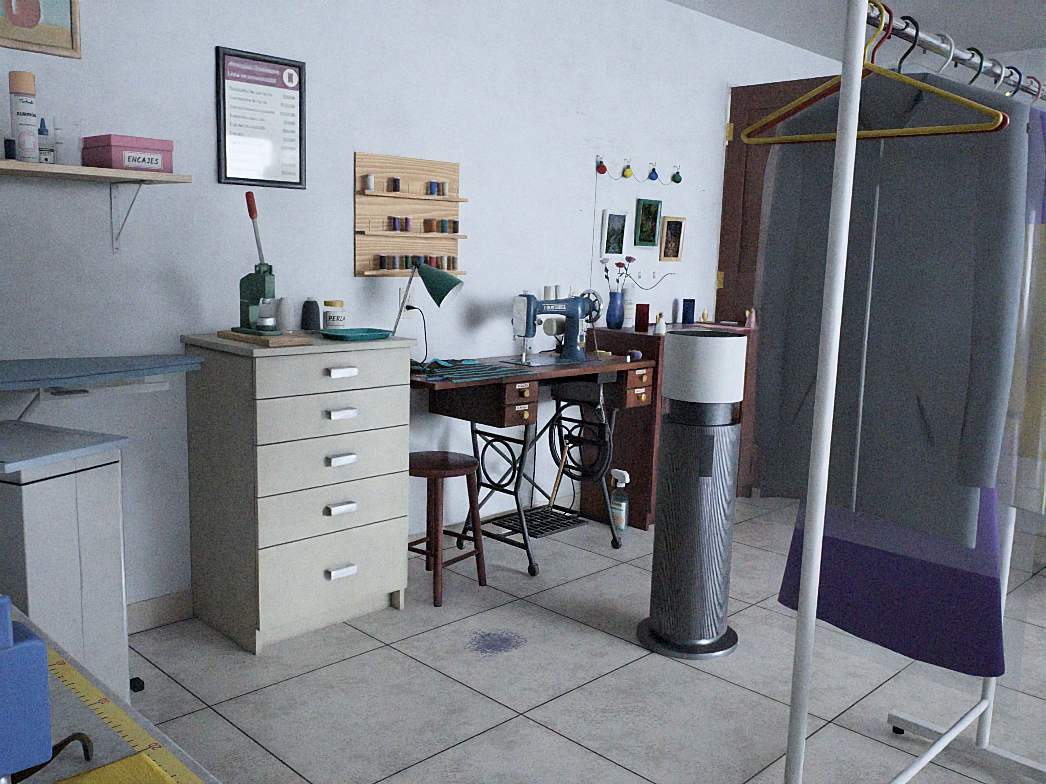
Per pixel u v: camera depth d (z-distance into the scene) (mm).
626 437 4070
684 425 2728
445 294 3118
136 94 2650
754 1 4239
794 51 5120
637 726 2383
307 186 3080
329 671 2631
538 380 3622
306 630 2880
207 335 2849
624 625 3021
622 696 2540
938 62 5350
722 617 2842
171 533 2902
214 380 2737
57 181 2532
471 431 3597
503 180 3703
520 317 3498
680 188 4544
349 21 3110
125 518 2791
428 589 3279
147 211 2716
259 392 2583
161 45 2682
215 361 2722
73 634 1931
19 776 623
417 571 3455
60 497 1870
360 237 3242
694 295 4749
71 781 686
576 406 4205
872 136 1373
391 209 3320
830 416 1418
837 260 1379
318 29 3032
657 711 2464
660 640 2862
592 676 2653
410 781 2107
